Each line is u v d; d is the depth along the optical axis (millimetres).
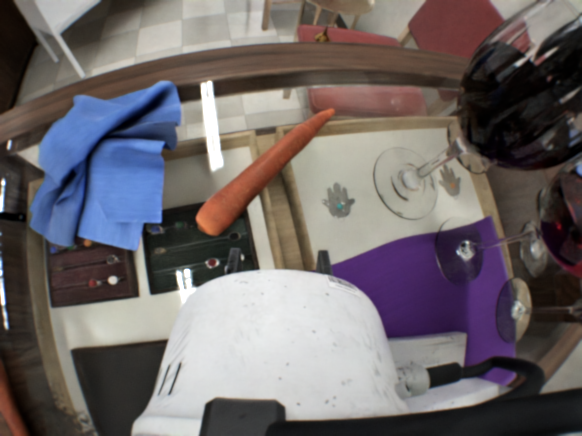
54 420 151
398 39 943
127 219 207
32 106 224
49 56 1230
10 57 934
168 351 67
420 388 67
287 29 1490
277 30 1476
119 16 1375
